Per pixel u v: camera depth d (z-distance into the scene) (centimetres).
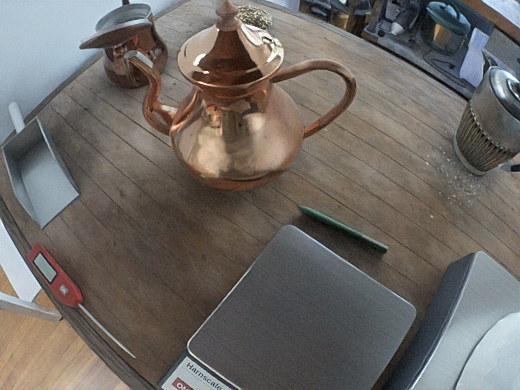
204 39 25.7
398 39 165.5
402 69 54.9
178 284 36.5
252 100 29.3
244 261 37.9
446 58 160.7
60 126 48.3
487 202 41.4
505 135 32.6
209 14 62.9
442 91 52.8
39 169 43.7
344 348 28.2
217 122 30.7
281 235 34.0
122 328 33.5
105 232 39.4
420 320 33.7
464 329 25.4
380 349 27.9
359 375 26.7
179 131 34.6
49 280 33.9
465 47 171.2
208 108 30.0
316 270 32.2
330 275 31.9
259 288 31.4
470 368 21.8
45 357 103.2
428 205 41.3
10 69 44.7
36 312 93.9
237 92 27.1
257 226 40.0
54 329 110.5
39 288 97.3
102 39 30.7
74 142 46.4
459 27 136.0
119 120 48.3
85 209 40.9
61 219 40.1
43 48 49.3
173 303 35.4
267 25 57.9
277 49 27.3
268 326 29.5
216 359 27.9
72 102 50.9
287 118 34.2
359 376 26.6
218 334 29.1
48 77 55.2
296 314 30.1
